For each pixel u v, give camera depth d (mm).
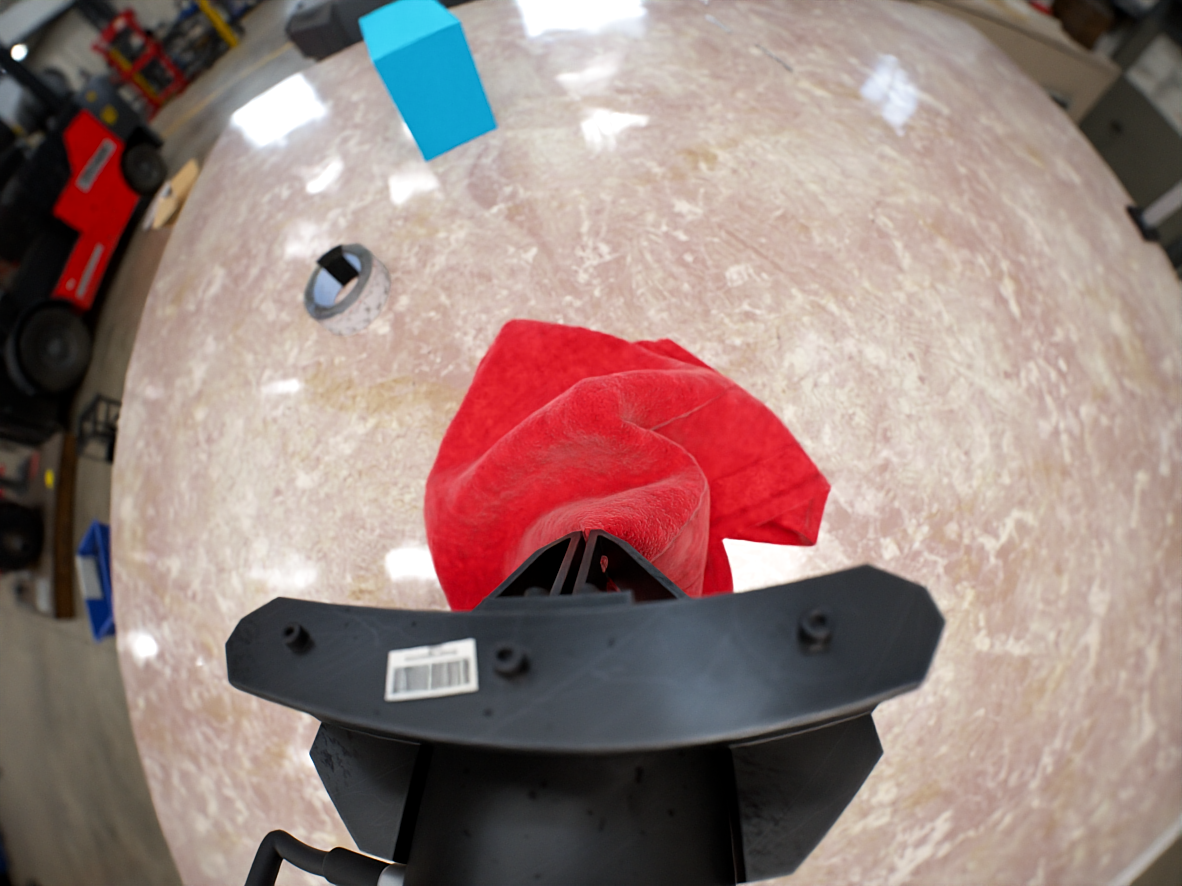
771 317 244
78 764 818
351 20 604
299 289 292
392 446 247
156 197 1797
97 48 1669
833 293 244
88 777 797
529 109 318
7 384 953
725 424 203
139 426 289
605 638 50
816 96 300
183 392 287
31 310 1072
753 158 279
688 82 313
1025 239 242
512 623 54
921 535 200
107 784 794
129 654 224
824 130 285
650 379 185
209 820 175
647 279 257
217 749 197
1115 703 126
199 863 158
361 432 252
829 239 255
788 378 233
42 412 1218
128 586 244
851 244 252
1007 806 129
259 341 285
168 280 342
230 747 198
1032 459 198
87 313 1729
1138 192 592
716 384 202
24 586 1019
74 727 889
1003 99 302
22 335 979
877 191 264
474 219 285
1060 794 117
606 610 54
